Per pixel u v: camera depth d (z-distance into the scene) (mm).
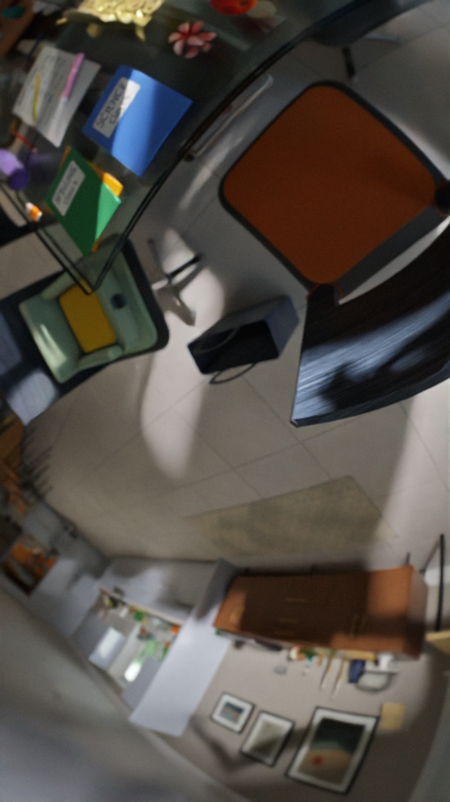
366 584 1856
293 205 578
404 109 585
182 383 1745
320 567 2455
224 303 1338
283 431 1653
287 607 2165
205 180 1018
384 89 561
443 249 392
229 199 619
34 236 1515
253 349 1206
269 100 730
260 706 1726
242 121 816
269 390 1528
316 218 578
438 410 1204
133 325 934
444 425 1230
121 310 890
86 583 5837
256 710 1701
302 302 1195
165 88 291
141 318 940
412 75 475
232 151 909
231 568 3171
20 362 927
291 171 531
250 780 987
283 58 589
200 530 2878
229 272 1238
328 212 560
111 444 2573
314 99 404
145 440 2278
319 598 2039
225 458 1999
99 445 2701
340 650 1532
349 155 464
